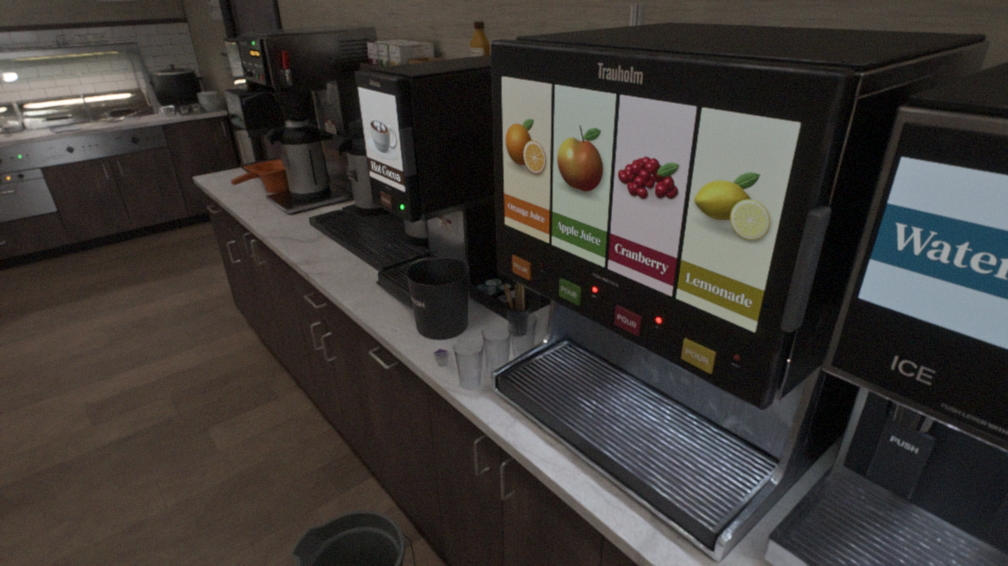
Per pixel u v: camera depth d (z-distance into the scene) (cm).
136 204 424.0
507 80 96.3
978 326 59.5
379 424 187.0
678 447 106.4
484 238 169.8
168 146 424.9
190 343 307.6
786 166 64.6
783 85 62.1
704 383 110.2
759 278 71.5
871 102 63.9
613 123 81.7
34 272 389.9
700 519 91.8
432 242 181.8
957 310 60.5
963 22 94.9
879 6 103.1
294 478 221.5
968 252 58.2
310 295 197.3
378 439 193.0
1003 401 59.9
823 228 64.6
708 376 82.8
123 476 224.2
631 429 115.0
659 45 81.0
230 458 231.6
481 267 173.2
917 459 82.0
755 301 73.0
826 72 58.6
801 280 66.8
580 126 86.8
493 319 158.9
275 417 253.2
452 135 149.8
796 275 67.0
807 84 60.2
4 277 384.0
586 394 125.0
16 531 202.3
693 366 84.4
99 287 368.1
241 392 269.4
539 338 149.9
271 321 262.9
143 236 442.4
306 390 252.0
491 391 130.9
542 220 100.7
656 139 76.9
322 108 245.1
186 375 282.1
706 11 128.0
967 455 83.7
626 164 82.2
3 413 259.4
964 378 62.0
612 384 123.3
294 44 212.2
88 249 422.1
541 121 93.0
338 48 223.1
